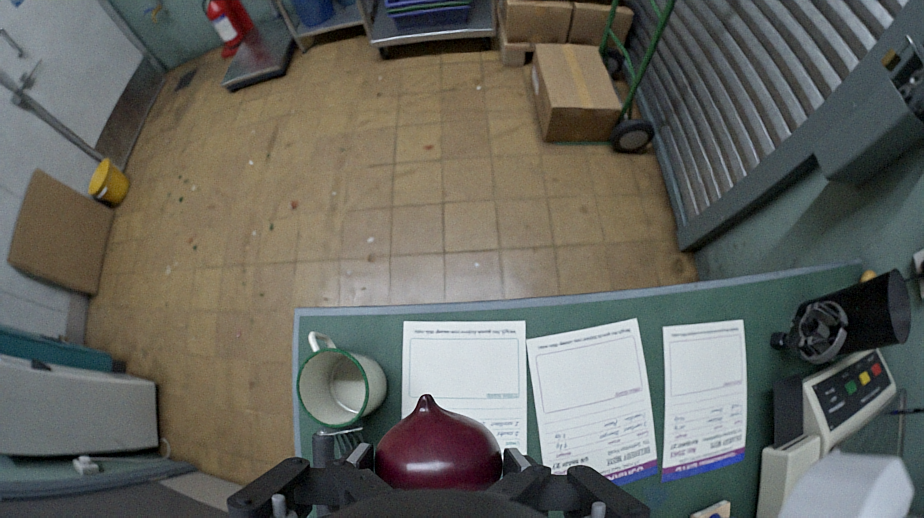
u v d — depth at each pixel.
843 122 0.314
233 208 1.336
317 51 1.647
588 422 0.358
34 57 0.516
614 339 0.387
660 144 1.260
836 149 0.348
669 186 1.226
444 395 0.378
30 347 0.523
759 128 0.684
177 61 1.808
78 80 0.944
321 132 1.431
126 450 0.850
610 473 0.334
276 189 1.349
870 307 0.210
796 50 0.457
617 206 1.244
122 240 1.344
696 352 0.373
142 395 0.959
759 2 0.511
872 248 0.365
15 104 0.500
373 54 1.590
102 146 1.290
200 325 1.168
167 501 0.612
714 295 0.397
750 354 0.365
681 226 1.165
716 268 1.023
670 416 0.350
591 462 0.341
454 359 0.391
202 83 1.696
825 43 0.355
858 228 0.406
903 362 0.246
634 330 0.389
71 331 1.062
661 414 0.354
